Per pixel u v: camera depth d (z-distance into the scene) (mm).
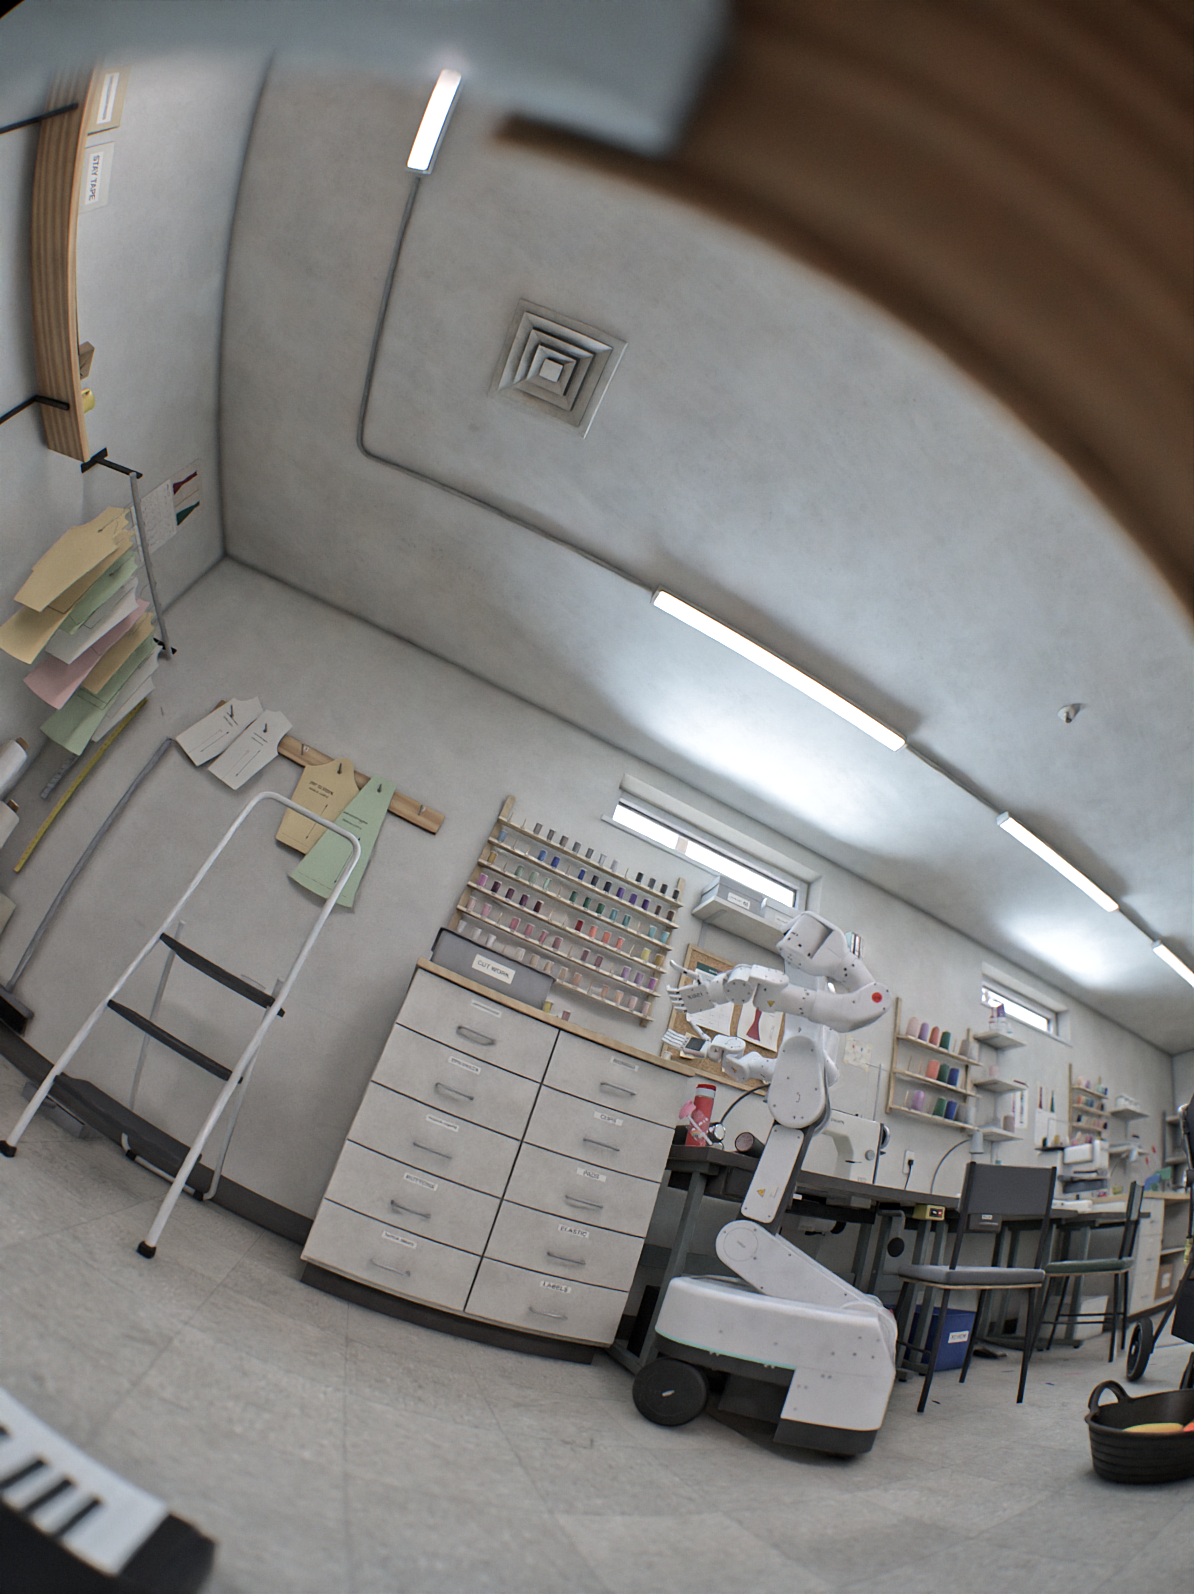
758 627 2139
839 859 3102
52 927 1509
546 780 2655
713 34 80
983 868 2804
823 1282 1105
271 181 1015
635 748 2874
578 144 148
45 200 409
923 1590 212
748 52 100
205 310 1359
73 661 1509
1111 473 196
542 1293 1291
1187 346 128
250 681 2282
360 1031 1873
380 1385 732
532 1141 1502
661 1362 998
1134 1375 841
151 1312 558
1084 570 1494
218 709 2124
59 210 453
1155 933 2740
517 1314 1237
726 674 2362
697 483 1757
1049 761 2143
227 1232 1187
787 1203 1385
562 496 1920
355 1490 371
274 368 1651
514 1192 1413
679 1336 1024
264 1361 621
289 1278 1097
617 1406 970
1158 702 1712
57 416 983
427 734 2522
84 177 426
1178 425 159
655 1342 1062
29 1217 547
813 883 3109
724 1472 667
